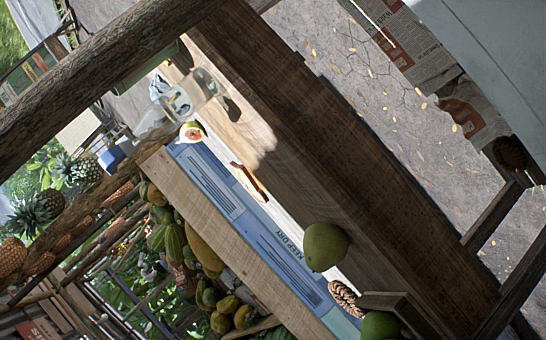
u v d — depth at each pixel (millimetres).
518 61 365
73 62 642
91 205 2209
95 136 868
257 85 828
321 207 854
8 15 14624
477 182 1797
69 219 2172
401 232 829
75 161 2169
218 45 828
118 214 5895
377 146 849
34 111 620
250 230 2233
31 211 2073
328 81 2173
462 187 1903
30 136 623
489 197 1794
